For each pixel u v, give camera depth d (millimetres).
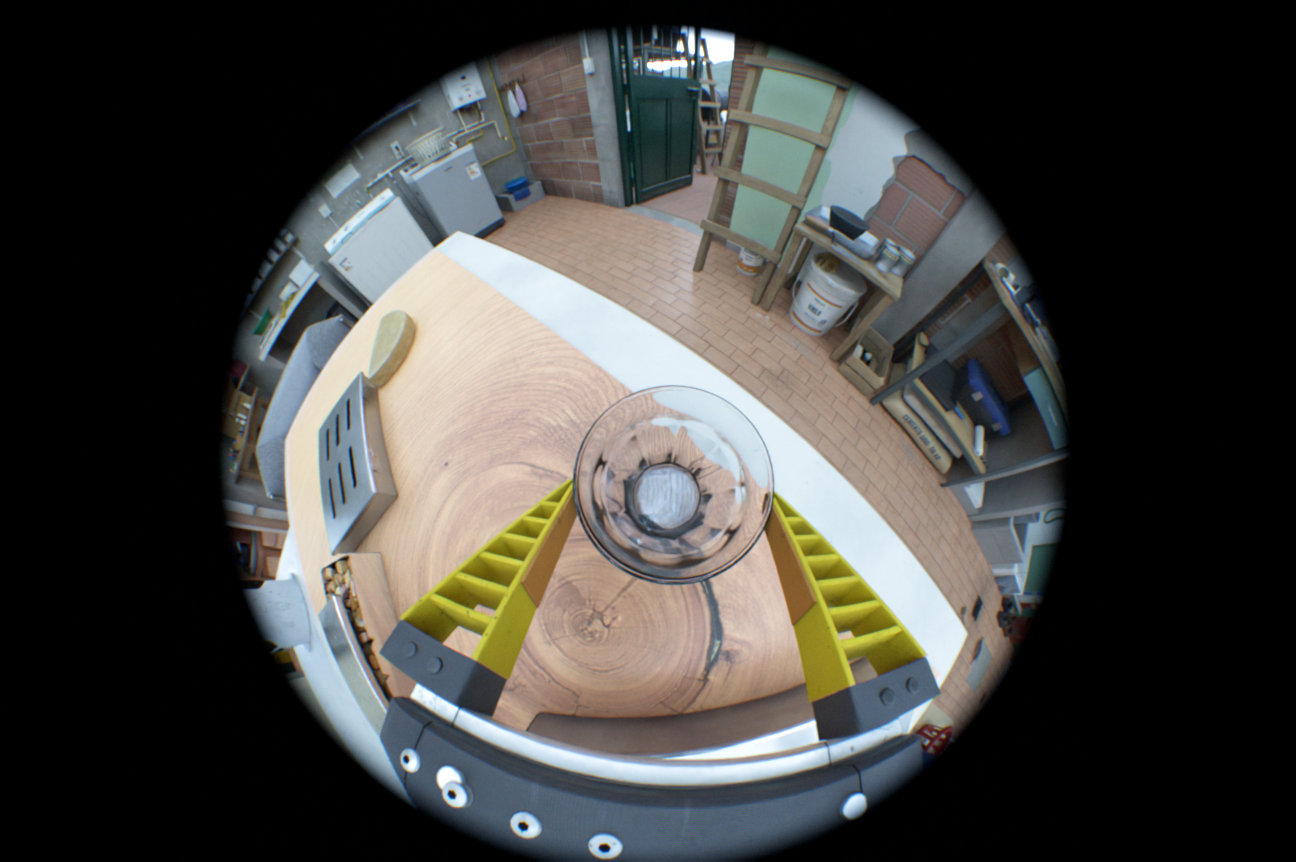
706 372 215
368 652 112
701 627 156
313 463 212
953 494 833
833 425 986
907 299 721
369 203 748
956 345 465
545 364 223
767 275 1022
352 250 803
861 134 302
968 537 745
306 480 204
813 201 743
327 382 262
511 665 51
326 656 150
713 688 140
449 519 184
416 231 1150
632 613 161
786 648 145
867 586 54
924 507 838
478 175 1103
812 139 392
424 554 175
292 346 871
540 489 189
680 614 160
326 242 674
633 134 995
